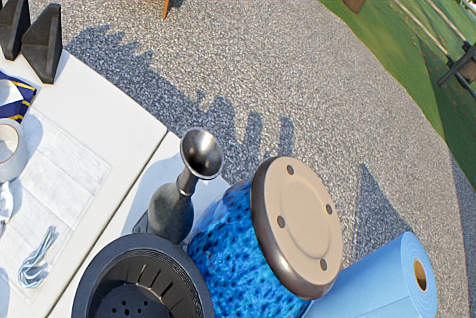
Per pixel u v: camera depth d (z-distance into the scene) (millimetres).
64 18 1886
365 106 1981
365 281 346
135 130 633
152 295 406
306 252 312
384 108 2046
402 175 1748
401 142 1910
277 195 335
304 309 346
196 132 337
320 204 340
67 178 580
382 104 2064
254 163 1569
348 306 380
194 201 584
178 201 399
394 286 285
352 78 2104
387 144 1851
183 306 354
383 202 1605
